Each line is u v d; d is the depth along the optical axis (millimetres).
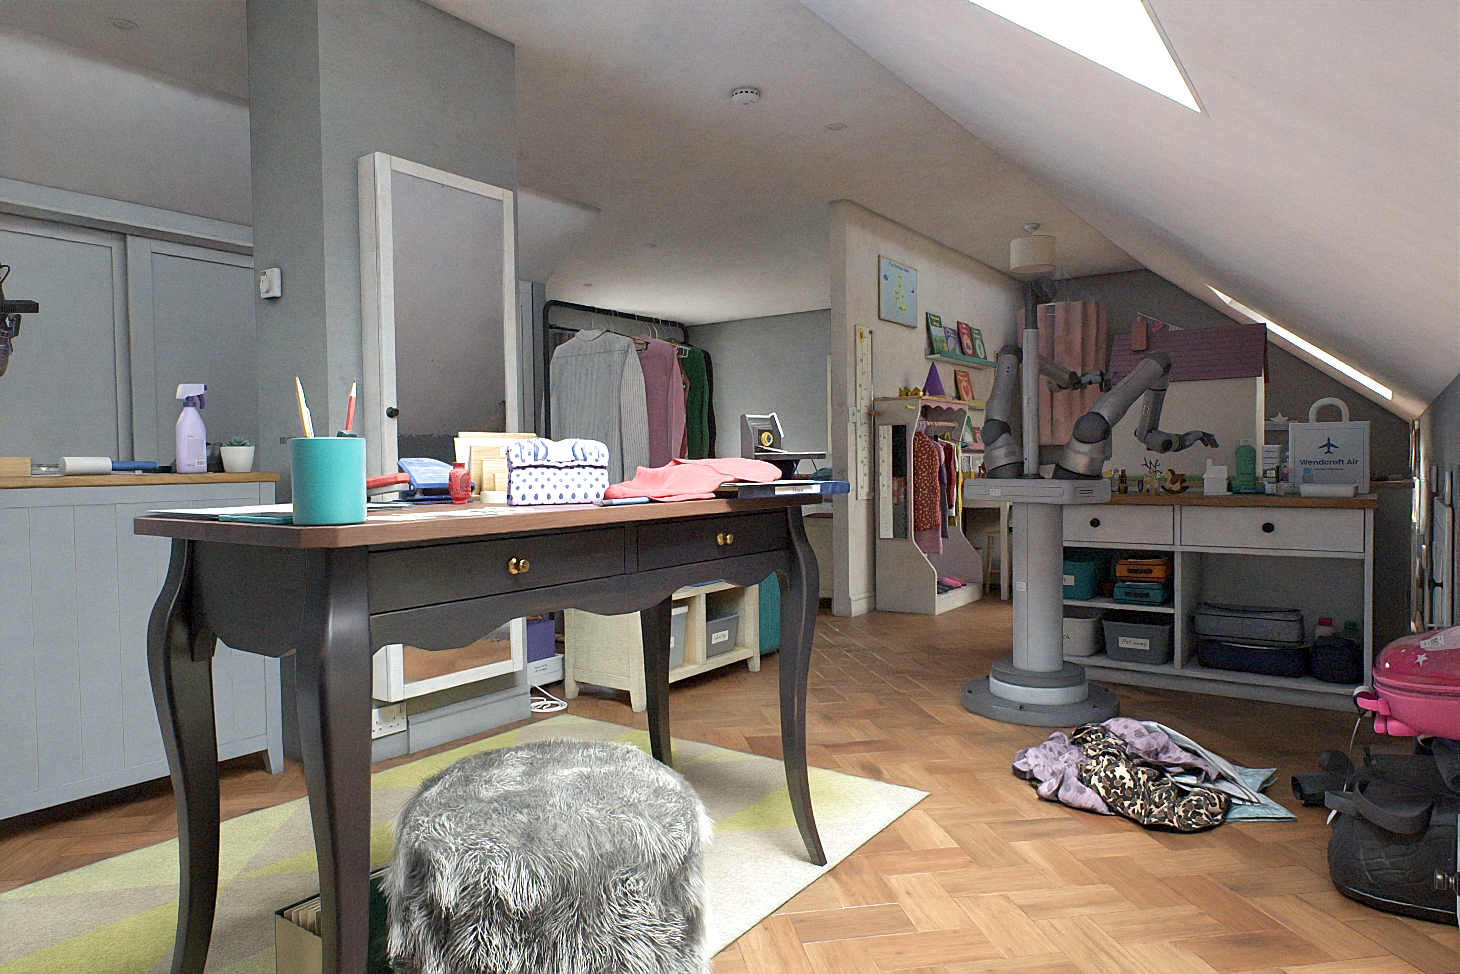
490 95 3064
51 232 3504
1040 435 6843
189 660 1292
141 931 1742
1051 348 7262
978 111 2895
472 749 2826
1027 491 3113
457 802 1261
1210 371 3808
